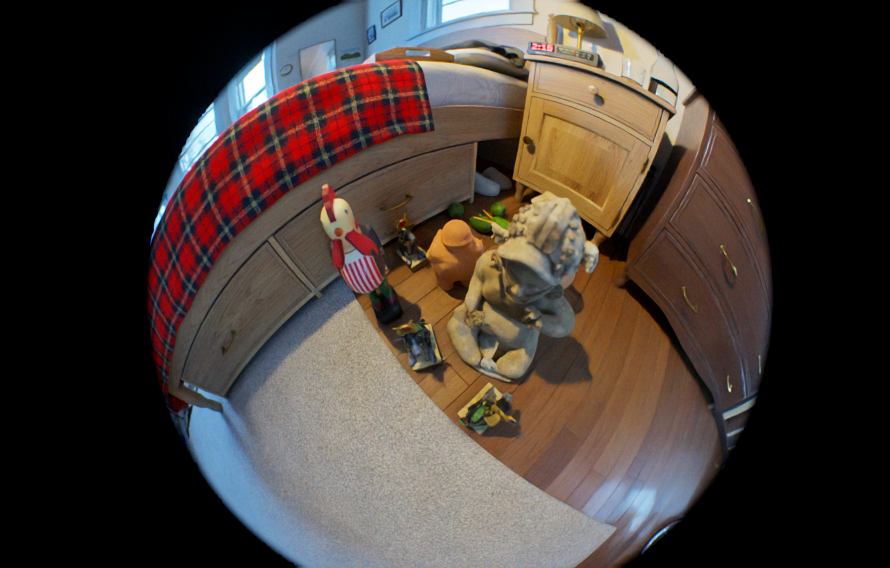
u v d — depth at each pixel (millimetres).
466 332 391
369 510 198
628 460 235
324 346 413
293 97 104
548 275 196
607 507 158
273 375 344
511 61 308
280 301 367
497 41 304
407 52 542
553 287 221
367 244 277
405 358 419
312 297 490
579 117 317
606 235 523
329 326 444
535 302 274
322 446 274
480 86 353
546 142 469
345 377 378
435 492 250
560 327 252
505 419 230
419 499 237
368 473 259
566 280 393
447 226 370
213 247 124
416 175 473
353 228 244
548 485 250
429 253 411
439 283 502
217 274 162
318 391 349
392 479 260
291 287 380
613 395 354
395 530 172
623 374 381
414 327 305
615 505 151
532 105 387
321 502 173
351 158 305
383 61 171
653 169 352
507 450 311
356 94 191
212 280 151
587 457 275
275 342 399
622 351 418
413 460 291
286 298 381
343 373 382
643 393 339
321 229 368
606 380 379
